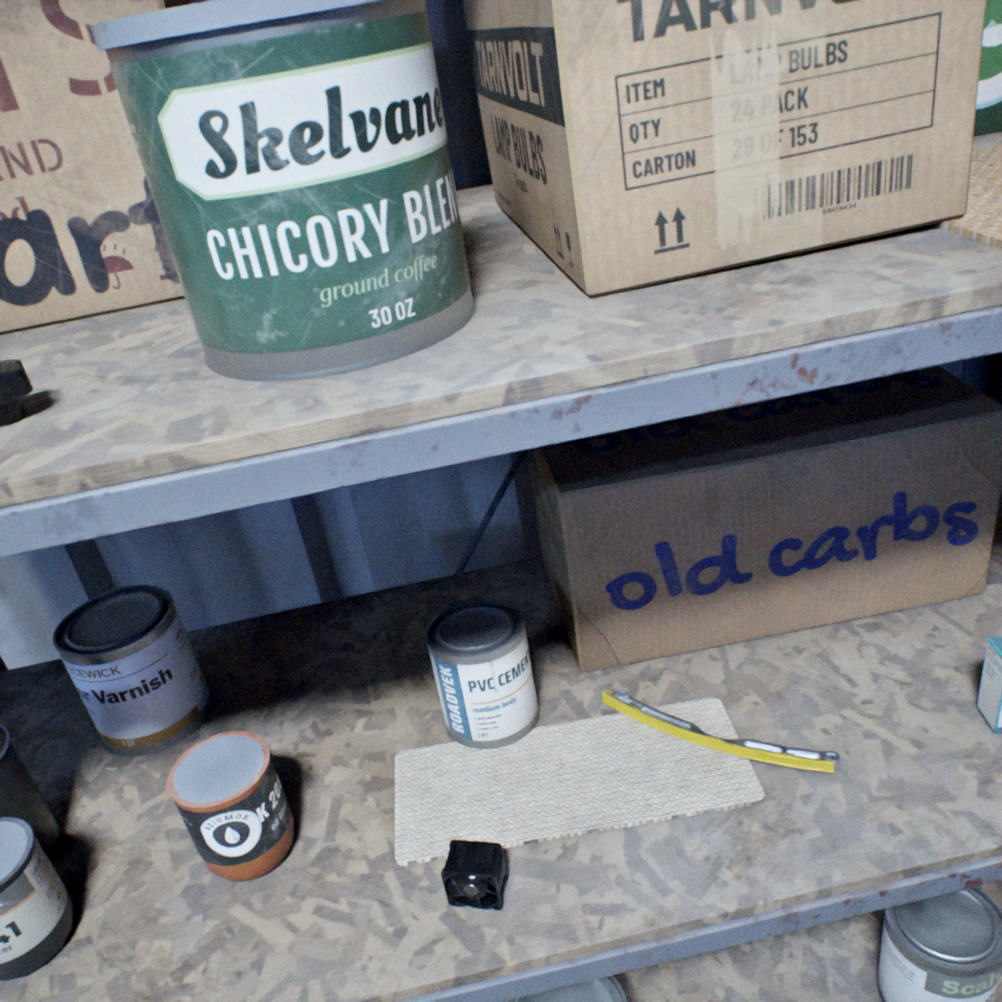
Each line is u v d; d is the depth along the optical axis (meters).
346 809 0.757
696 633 0.849
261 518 1.224
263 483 0.409
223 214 0.415
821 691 0.792
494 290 0.536
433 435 0.411
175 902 0.700
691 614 0.835
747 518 0.790
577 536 0.781
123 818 0.786
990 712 0.724
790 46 0.442
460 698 0.766
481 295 0.531
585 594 0.811
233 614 1.291
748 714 0.781
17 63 0.545
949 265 0.453
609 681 0.845
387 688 0.884
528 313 0.488
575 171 0.458
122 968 0.657
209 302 0.449
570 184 0.467
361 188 0.414
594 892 0.652
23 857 0.637
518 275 0.556
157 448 0.401
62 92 0.557
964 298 0.423
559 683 0.853
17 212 0.584
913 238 0.501
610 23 0.425
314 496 1.255
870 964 0.980
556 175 0.493
